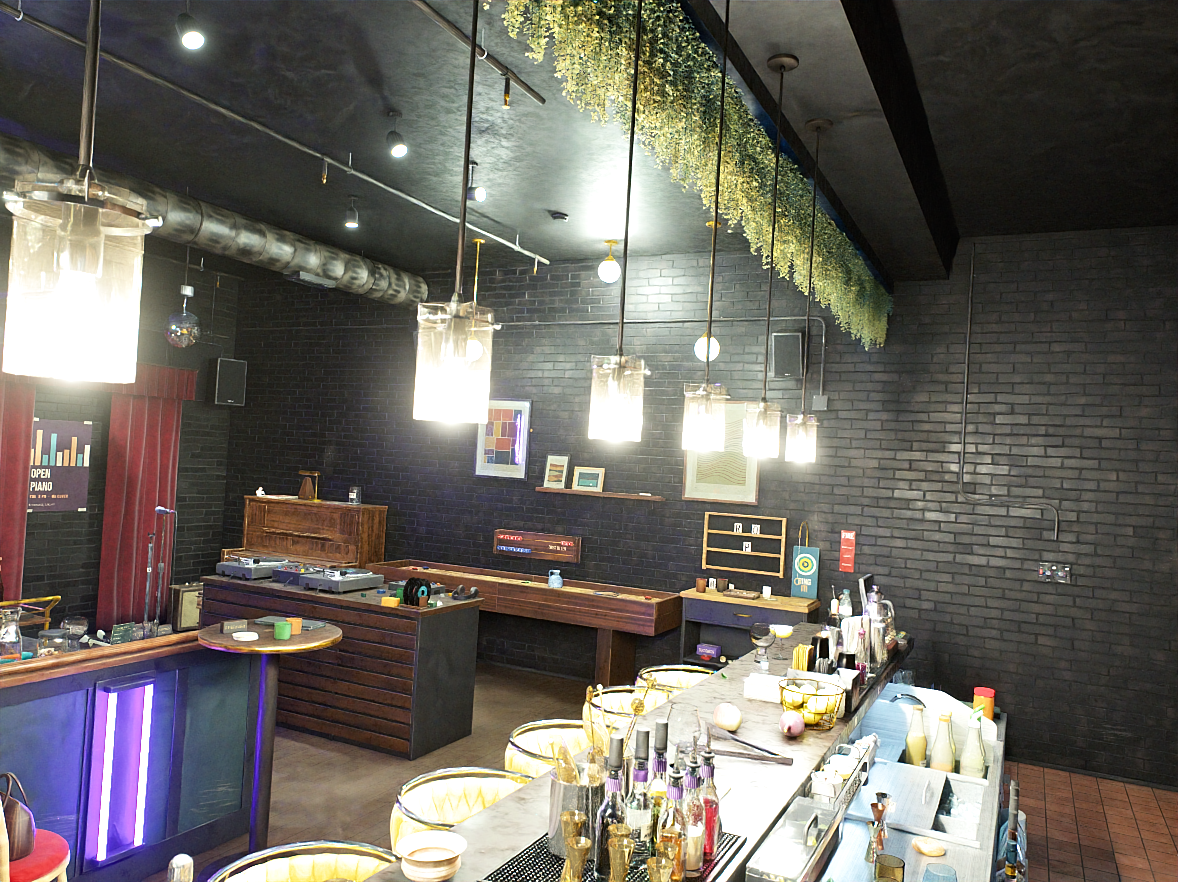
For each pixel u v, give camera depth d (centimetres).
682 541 709.2
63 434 782.6
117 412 808.6
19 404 728.8
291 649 355.0
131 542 825.8
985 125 428.6
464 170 142.8
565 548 754.2
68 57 413.0
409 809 231.8
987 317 615.4
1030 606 596.1
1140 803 531.8
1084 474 585.1
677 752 163.1
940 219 557.7
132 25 376.8
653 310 728.8
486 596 716.4
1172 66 359.6
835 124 362.3
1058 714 586.1
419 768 517.8
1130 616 570.5
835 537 655.4
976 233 613.3
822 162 407.0
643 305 732.9
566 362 763.5
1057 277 597.1
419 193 595.3
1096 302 586.2
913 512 631.7
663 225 638.8
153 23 373.8
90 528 809.4
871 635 358.8
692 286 714.3
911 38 348.5
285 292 915.1
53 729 333.8
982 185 514.5
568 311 764.8
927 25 337.9
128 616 826.2
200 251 821.0
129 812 361.7
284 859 193.1
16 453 728.7
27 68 428.5
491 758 542.0
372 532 826.3
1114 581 575.0
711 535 695.8
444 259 793.2
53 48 404.3
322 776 496.6
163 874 375.6
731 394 695.8
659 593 710.3
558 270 770.8
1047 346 598.0
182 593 842.6
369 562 824.4
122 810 358.9
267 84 429.8
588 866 168.9
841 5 270.8
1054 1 316.6
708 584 697.9
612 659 675.2
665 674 387.7
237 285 944.8
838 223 472.8
